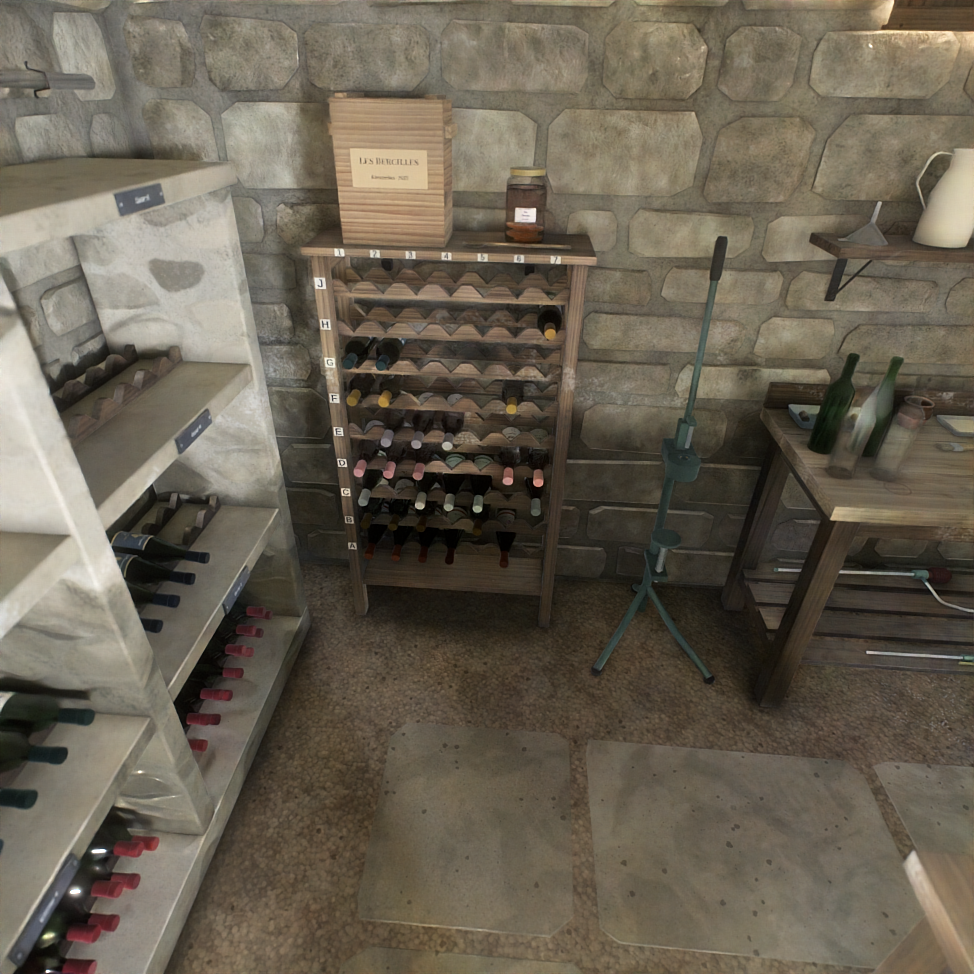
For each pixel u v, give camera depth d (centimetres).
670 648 233.8
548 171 182.0
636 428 224.8
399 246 170.5
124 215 113.2
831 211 183.0
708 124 173.5
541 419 225.6
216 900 159.1
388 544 231.1
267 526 193.9
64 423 142.4
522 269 197.2
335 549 267.1
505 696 214.0
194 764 154.5
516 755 195.0
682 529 247.4
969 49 160.2
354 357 184.7
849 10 157.8
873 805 183.2
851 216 182.8
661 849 171.5
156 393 156.9
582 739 200.4
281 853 169.1
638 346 208.2
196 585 170.5
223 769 178.5
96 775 123.4
